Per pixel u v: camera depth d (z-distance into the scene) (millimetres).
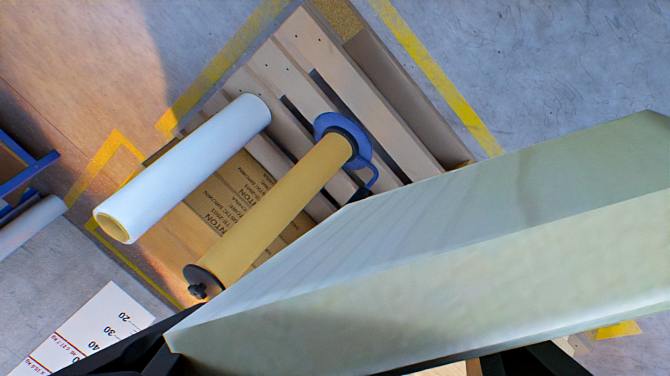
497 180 156
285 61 1393
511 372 143
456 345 105
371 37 1395
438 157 1576
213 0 1542
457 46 1336
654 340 1752
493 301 102
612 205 94
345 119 1437
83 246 2974
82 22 1828
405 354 107
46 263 2842
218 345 112
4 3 1928
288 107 1709
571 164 142
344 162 1466
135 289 3097
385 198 199
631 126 170
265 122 1530
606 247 97
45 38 1969
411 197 180
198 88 1818
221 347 112
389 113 1372
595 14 1156
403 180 1723
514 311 102
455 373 1453
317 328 108
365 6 1363
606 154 139
